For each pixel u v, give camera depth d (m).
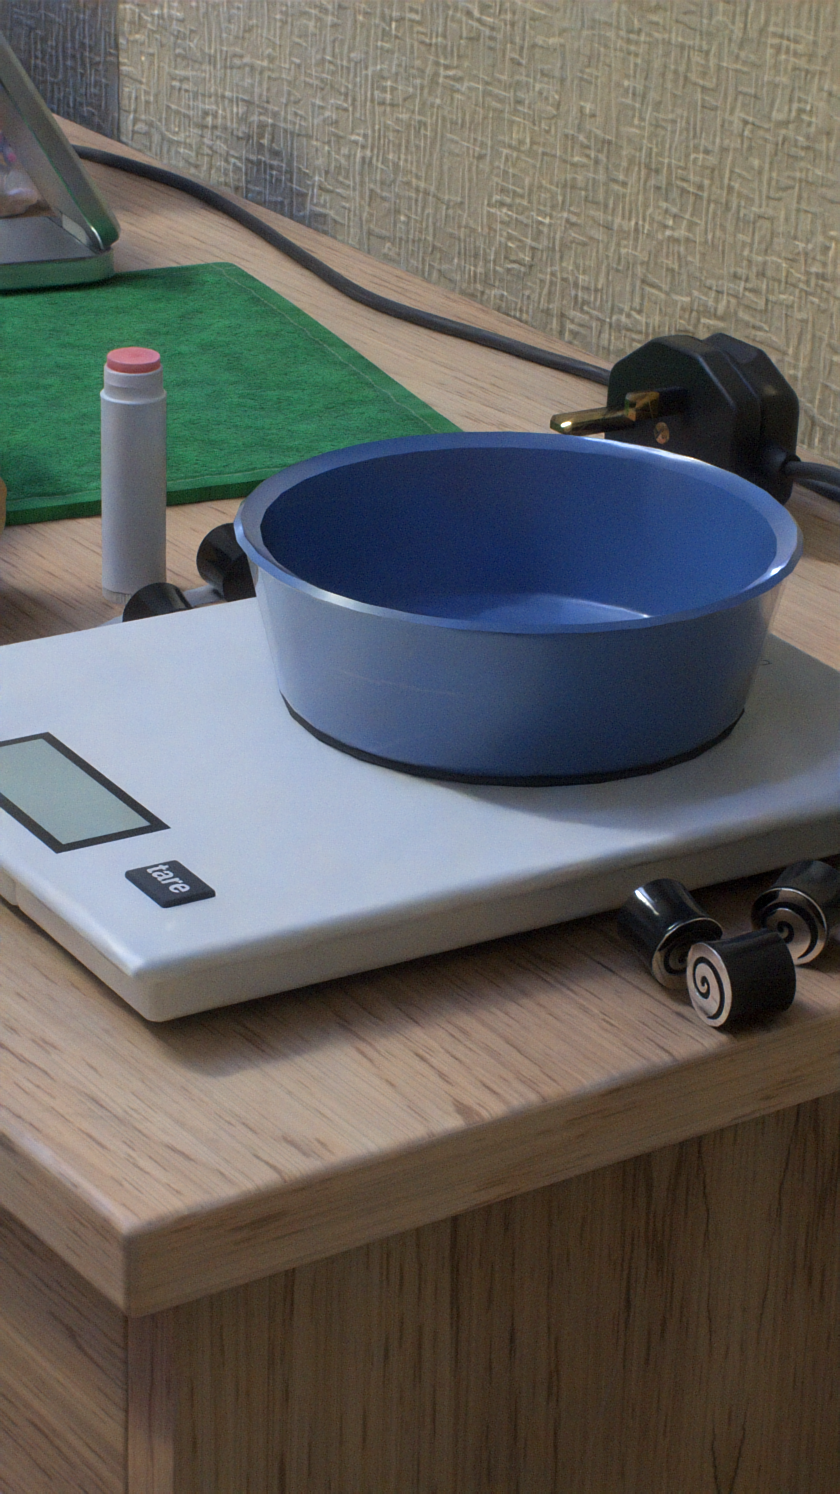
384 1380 0.760
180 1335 0.726
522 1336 0.778
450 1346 0.767
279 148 1.330
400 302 1.209
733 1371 0.817
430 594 0.909
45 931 0.803
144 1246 0.698
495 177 1.227
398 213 1.277
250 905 0.768
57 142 1.181
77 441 1.070
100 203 1.191
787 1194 0.808
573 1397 0.792
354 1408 0.758
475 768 0.821
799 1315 0.823
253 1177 0.713
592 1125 0.751
